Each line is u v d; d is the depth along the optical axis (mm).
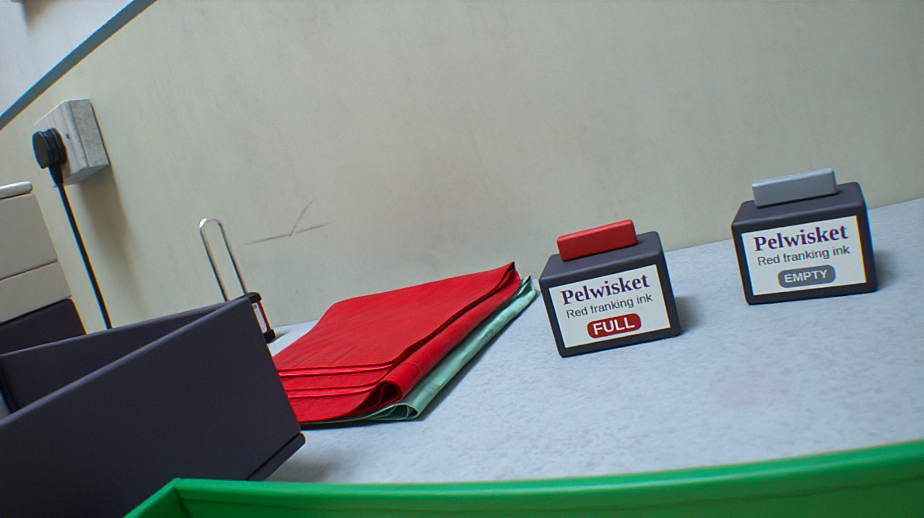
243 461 201
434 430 246
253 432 209
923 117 313
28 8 629
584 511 97
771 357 210
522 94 418
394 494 113
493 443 219
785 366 199
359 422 279
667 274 254
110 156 627
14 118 699
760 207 265
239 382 209
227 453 196
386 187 486
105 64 592
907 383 160
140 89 578
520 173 436
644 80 380
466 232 468
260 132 525
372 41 454
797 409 171
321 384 315
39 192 715
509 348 317
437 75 440
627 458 180
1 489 126
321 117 493
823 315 226
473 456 214
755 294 259
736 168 371
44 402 143
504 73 419
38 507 133
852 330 205
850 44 320
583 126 406
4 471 128
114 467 156
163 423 176
